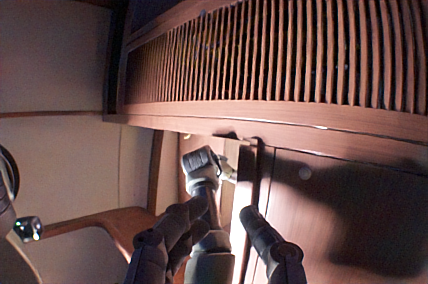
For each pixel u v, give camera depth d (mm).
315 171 334
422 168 212
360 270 283
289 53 334
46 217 852
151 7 631
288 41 338
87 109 998
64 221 939
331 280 321
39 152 803
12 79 606
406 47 206
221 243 292
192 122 530
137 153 1275
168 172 1255
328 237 325
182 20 517
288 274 78
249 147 403
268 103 379
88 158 1049
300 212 360
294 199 366
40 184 820
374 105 256
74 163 981
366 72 253
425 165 208
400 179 237
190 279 253
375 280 262
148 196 1236
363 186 280
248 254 455
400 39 203
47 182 855
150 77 659
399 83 223
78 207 1021
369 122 264
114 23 913
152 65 658
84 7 807
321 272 335
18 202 710
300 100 430
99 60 989
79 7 783
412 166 223
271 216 403
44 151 827
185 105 541
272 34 348
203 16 474
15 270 211
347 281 299
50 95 805
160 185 1202
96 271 1120
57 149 888
